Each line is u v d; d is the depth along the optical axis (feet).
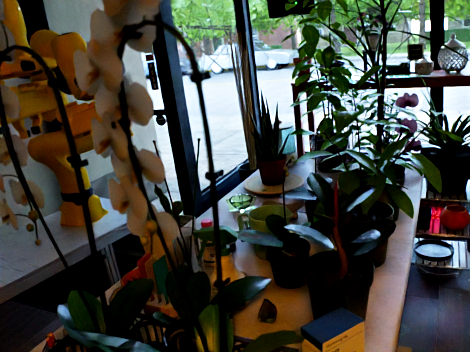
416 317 6.222
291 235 3.356
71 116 3.125
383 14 3.595
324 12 5.383
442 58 7.578
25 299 7.913
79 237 4.800
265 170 5.701
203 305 2.589
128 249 9.579
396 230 4.280
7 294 3.925
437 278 7.115
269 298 3.421
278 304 3.328
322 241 2.831
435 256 7.073
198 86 1.460
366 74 3.288
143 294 2.702
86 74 1.675
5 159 2.132
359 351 2.481
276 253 3.525
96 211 5.245
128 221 1.918
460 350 5.426
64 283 8.372
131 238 9.499
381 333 2.849
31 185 2.175
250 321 3.162
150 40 1.533
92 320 2.411
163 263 3.203
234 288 2.735
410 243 3.994
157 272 3.139
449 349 5.478
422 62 7.317
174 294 2.755
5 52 1.837
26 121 8.569
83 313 2.454
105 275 8.528
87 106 3.178
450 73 7.337
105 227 5.002
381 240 2.761
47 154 4.752
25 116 2.801
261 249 3.989
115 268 6.498
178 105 7.504
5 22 2.563
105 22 1.582
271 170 5.670
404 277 3.465
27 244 4.758
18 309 7.633
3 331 6.998
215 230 1.681
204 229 3.160
